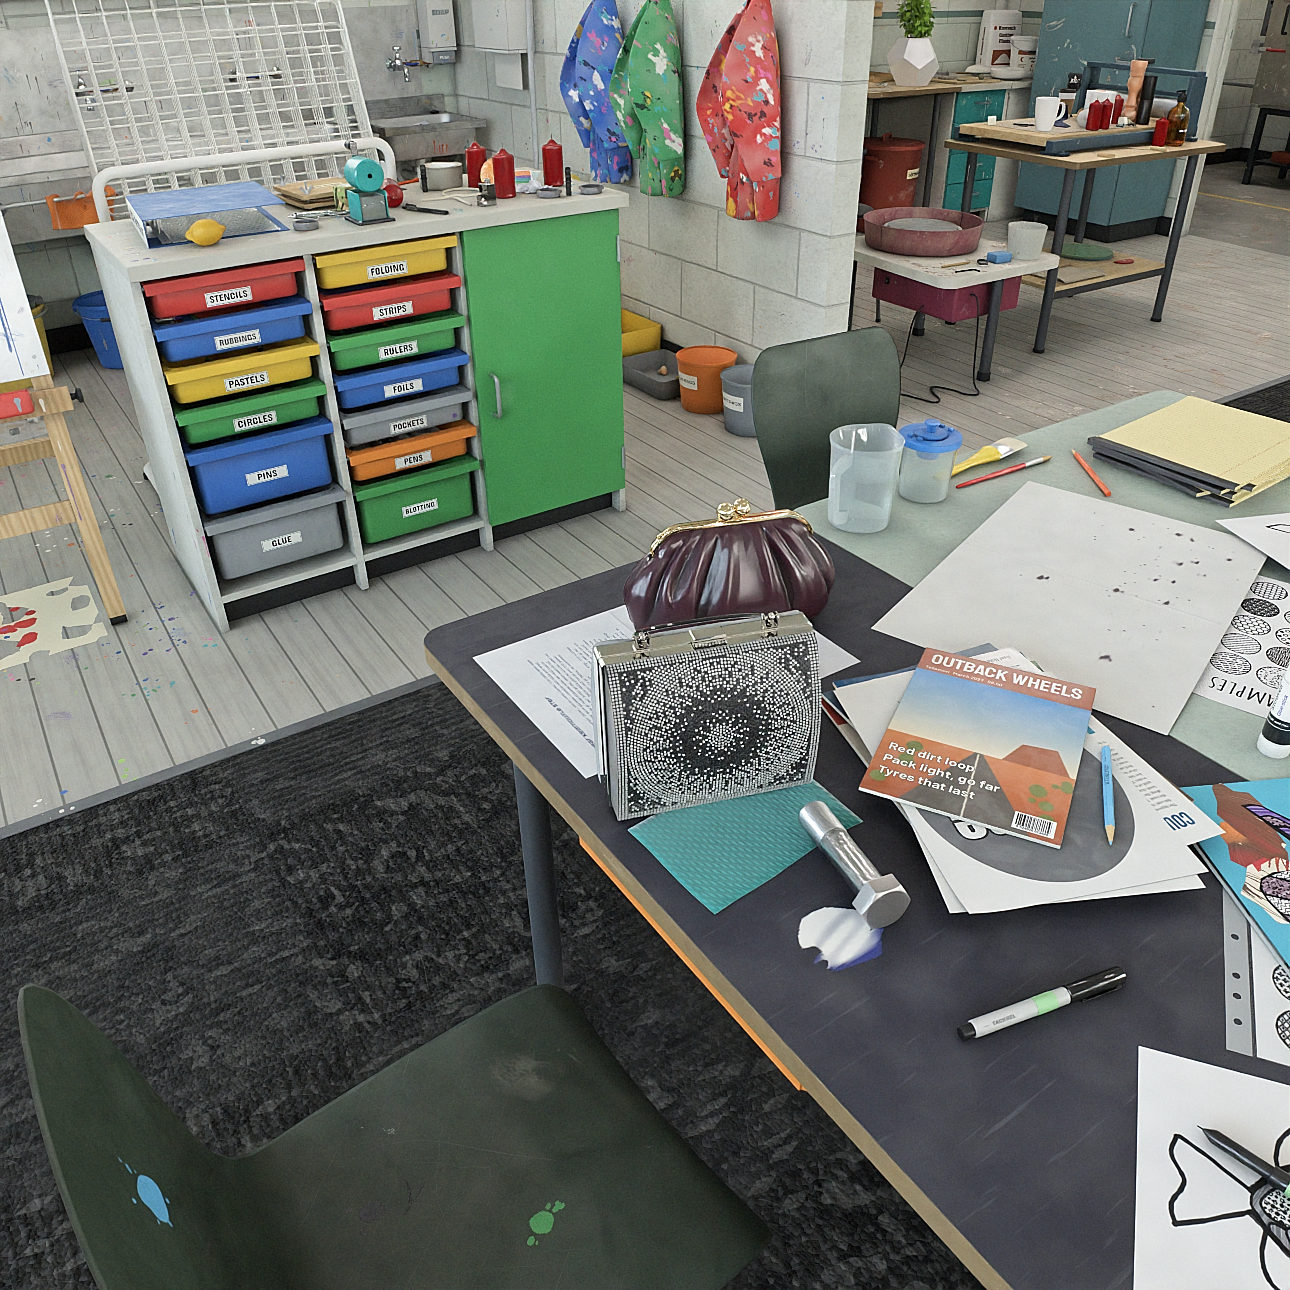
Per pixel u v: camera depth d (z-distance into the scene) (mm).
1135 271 4103
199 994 1531
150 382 2098
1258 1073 689
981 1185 630
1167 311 4453
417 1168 914
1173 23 5019
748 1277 1189
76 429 3437
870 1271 1192
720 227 3351
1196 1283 577
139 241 2066
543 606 1208
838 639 1143
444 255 2265
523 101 4107
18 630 2384
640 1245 852
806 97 2860
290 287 2111
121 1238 572
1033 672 1052
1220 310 4473
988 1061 703
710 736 870
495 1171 913
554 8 3724
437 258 2256
